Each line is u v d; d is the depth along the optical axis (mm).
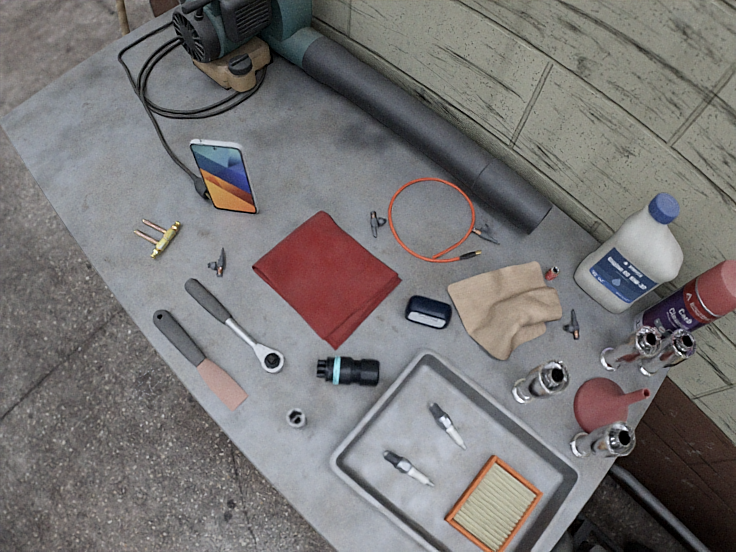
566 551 936
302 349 645
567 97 604
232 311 663
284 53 828
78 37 2057
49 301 1468
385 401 585
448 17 658
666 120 505
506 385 633
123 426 1315
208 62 777
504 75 663
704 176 510
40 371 1366
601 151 621
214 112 809
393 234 721
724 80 409
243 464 1293
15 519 1166
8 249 1544
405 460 571
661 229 521
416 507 560
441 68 751
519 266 684
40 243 1558
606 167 633
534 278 689
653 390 633
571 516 559
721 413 742
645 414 951
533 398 621
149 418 1331
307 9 766
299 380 627
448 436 599
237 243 708
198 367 617
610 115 568
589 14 487
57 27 2103
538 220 664
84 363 1387
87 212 723
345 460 581
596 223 724
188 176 757
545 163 726
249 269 691
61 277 1506
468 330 662
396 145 797
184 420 1335
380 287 677
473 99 749
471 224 732
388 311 672
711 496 922
